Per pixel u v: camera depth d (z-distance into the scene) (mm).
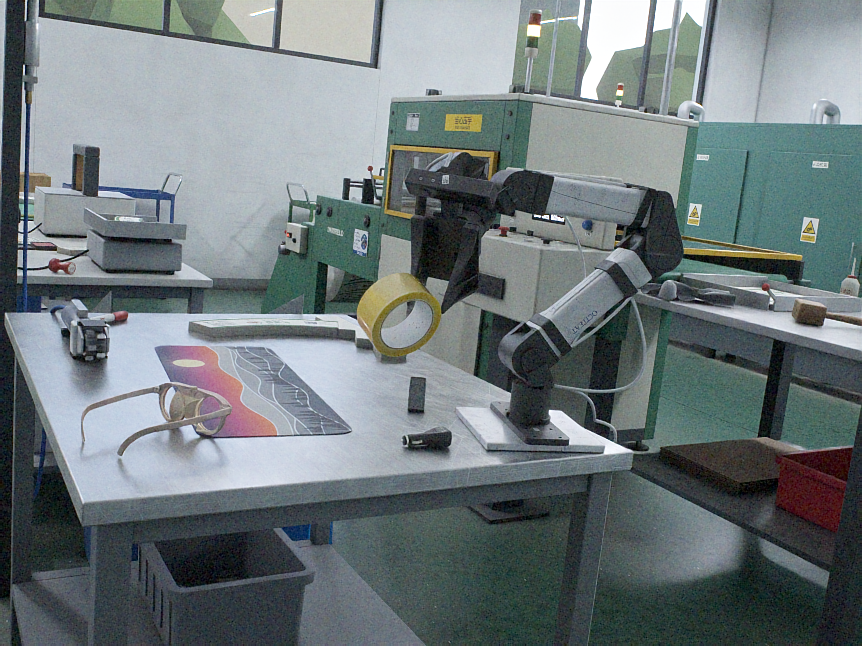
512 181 1306
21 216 4065
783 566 3048
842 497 2541
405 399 1548
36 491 2125
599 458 1347
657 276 1394
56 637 1783
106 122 6913
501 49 8499
